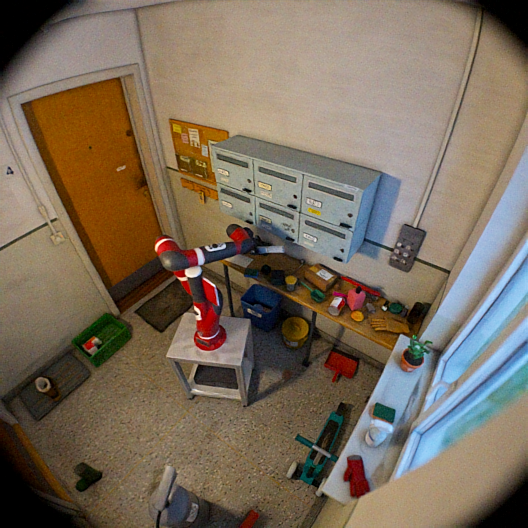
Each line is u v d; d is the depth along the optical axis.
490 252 1.053
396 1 1.015
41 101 1.685
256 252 1.869
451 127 1.172
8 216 1.681
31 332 2.099
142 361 2.444
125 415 2.092
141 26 1.817
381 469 1.076
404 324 1.765
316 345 2.585
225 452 1.929
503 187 0.970
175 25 1.668
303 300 1.938
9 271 1.808
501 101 1.013
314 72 1.390
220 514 1.641
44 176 1.770
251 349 2.176
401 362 1.401
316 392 2.265
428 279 1.680
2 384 1.997
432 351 1.481
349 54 1.249
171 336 2.641
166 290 3.054
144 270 3.075
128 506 1.635
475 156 1.189
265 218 1.833
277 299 2.658
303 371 2.399
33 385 2.209
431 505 0.336
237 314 2.837
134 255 2.890
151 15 1.716
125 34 1.791
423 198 1.424
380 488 0.648
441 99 1.144
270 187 1.661
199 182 2.434
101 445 1.914
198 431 2.031
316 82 1.415
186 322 1.953
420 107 1.211
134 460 1.858
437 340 1.447
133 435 1.985
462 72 1.039
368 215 1.629
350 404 2.190
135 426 2.035
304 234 1.713
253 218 1.903
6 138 1.492
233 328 1.920
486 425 0.323
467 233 1.397
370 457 1.112
